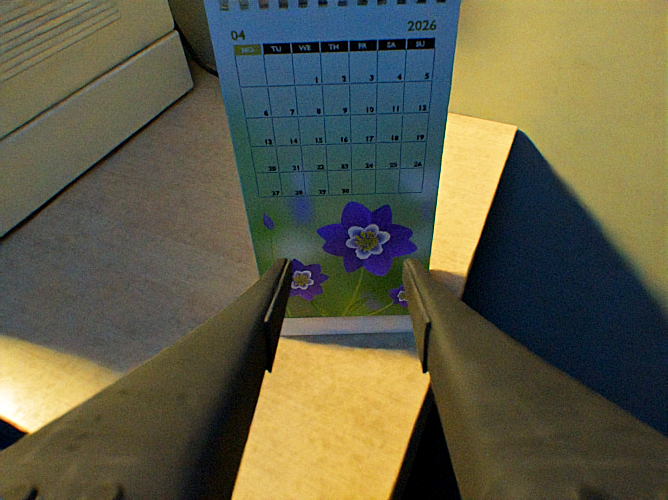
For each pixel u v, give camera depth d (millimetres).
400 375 318
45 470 59
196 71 623
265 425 297
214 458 65
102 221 430
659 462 60
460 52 487
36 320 357
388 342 335
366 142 240
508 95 498
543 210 581
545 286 670
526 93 489
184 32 618
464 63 494
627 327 660
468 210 426
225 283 376
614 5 405
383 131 236
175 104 567
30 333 349
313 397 309
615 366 727
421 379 315
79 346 340
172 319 354
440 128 235
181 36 590
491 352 87
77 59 430
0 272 391
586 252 599
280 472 278
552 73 465
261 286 120
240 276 381
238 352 88
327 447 287
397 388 311
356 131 236
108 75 466
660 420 774
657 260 564
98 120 470
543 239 613
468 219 418
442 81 220
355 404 305
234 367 84
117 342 342
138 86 504
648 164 488
